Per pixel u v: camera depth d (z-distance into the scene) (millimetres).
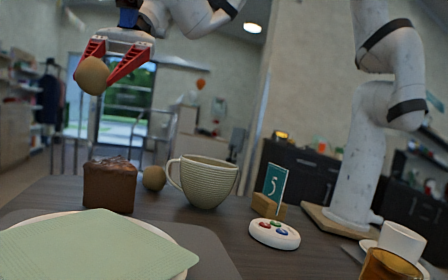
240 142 4554
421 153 2704
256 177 2738
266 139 2524
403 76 357
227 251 349
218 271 289
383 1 350
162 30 405
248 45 6216
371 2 357
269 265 335
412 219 2630
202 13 414
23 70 3761
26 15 3458
